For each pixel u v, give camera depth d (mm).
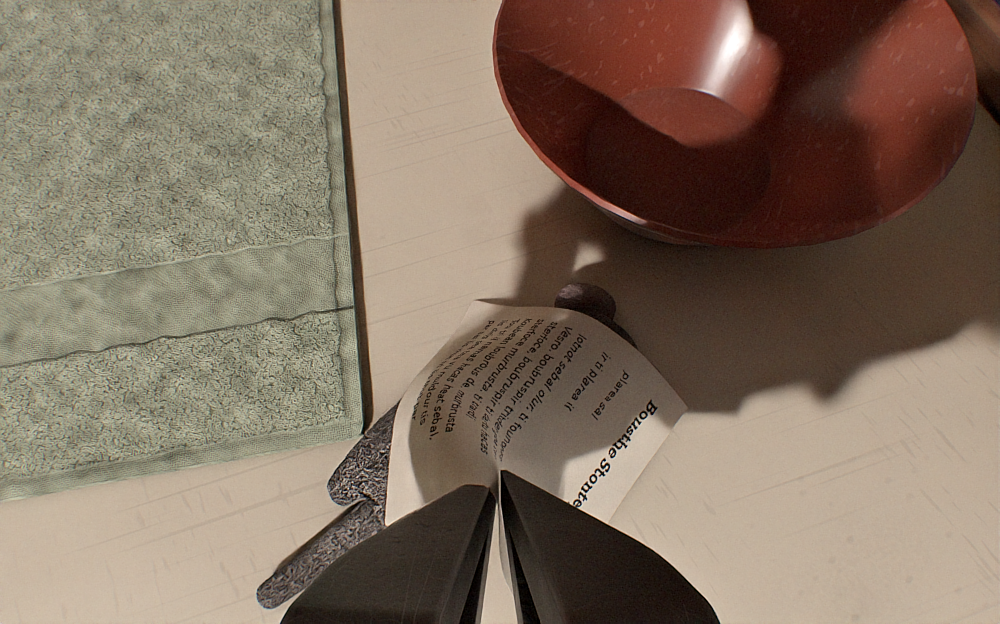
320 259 209
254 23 258
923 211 215
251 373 193
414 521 99
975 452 180
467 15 262
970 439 182
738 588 167
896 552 170
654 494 178
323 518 178
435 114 240
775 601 166
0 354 198
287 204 219
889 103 183
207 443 184
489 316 197
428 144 234
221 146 231
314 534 176
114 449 184
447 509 106
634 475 175
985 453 180
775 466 180
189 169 227
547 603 75
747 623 164
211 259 211
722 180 218
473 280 209
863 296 202
